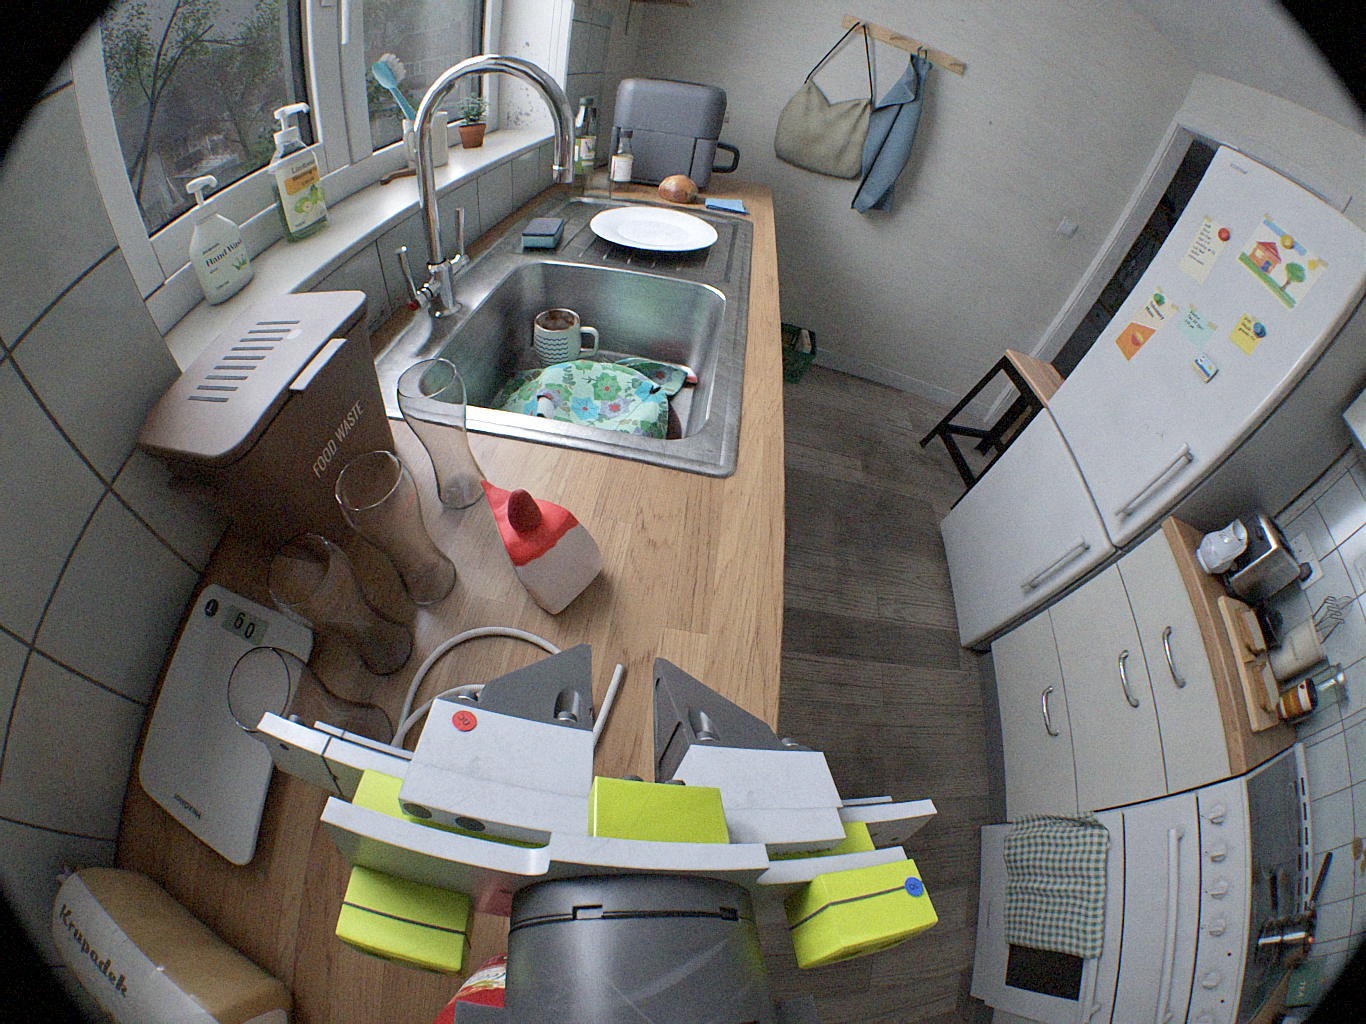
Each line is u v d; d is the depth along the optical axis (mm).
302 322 261
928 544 1689
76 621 129
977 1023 667
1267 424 431
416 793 74
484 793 81
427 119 327
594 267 691
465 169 591
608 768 301
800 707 1253
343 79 343
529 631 348
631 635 363
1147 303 714
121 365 154
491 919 220
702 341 775
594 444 462
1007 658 1203
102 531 160
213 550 305
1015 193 1286
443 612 341
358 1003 148
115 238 103
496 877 70
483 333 617
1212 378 543
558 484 432
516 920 67
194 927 107
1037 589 1097
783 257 1791
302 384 229
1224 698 450
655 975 53
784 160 1406
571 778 94
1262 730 395
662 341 798
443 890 74
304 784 234
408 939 60
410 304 479
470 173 584
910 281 1767
